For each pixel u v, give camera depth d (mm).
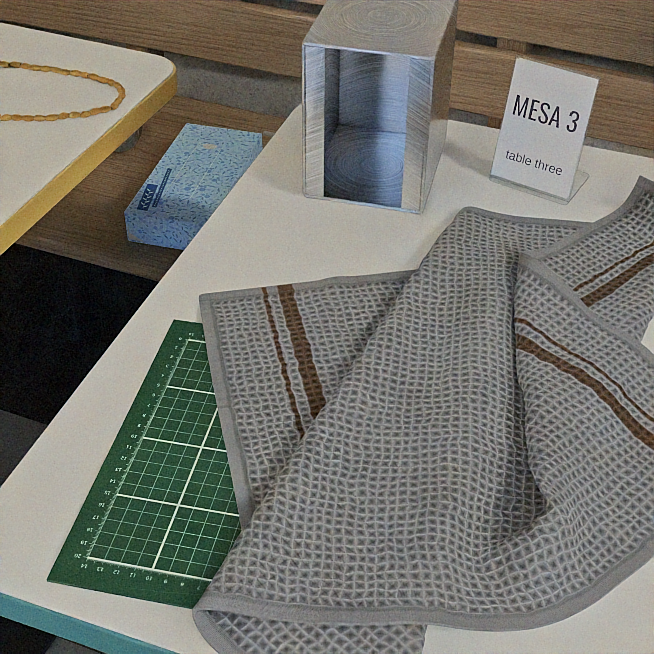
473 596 620
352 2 900
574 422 710
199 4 1527
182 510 669
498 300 807
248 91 1688
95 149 1008
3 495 680
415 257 874
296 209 924
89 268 1424
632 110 1379
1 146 997
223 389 748
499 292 814
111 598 622
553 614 614
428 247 884
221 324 800
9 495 680
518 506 674
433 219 915
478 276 830
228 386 750
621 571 638
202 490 682
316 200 934
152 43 1599
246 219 912
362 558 634
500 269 836
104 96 1070
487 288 817
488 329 782
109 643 614
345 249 881
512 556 633
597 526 661
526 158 935
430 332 791
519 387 753
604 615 617
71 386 1596
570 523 645
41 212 952
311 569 627
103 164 1510
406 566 626
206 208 1351
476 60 1419
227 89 1701
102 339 1502
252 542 631
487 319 791
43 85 1087
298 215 917
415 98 851
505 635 607
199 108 1632
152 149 1542
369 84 990
